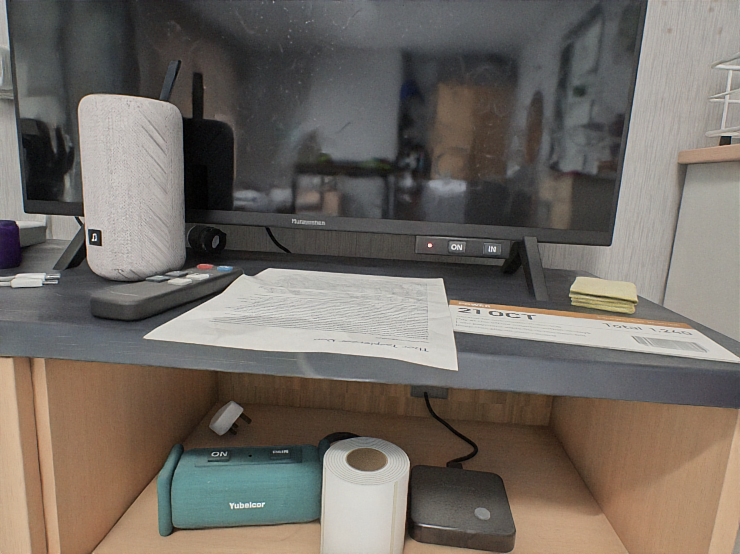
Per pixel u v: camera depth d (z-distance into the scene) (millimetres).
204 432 684
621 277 745
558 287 576
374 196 568
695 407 403
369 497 418
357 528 424
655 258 737
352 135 556
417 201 566
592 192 552
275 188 573
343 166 564
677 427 426
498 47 529
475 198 561
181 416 646
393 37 534
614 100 532
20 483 381
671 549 424
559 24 521
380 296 479
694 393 326
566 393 332
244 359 342
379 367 337
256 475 489
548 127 541
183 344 343
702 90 688
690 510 402
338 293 484
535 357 331
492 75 535
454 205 564
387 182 564
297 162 566
